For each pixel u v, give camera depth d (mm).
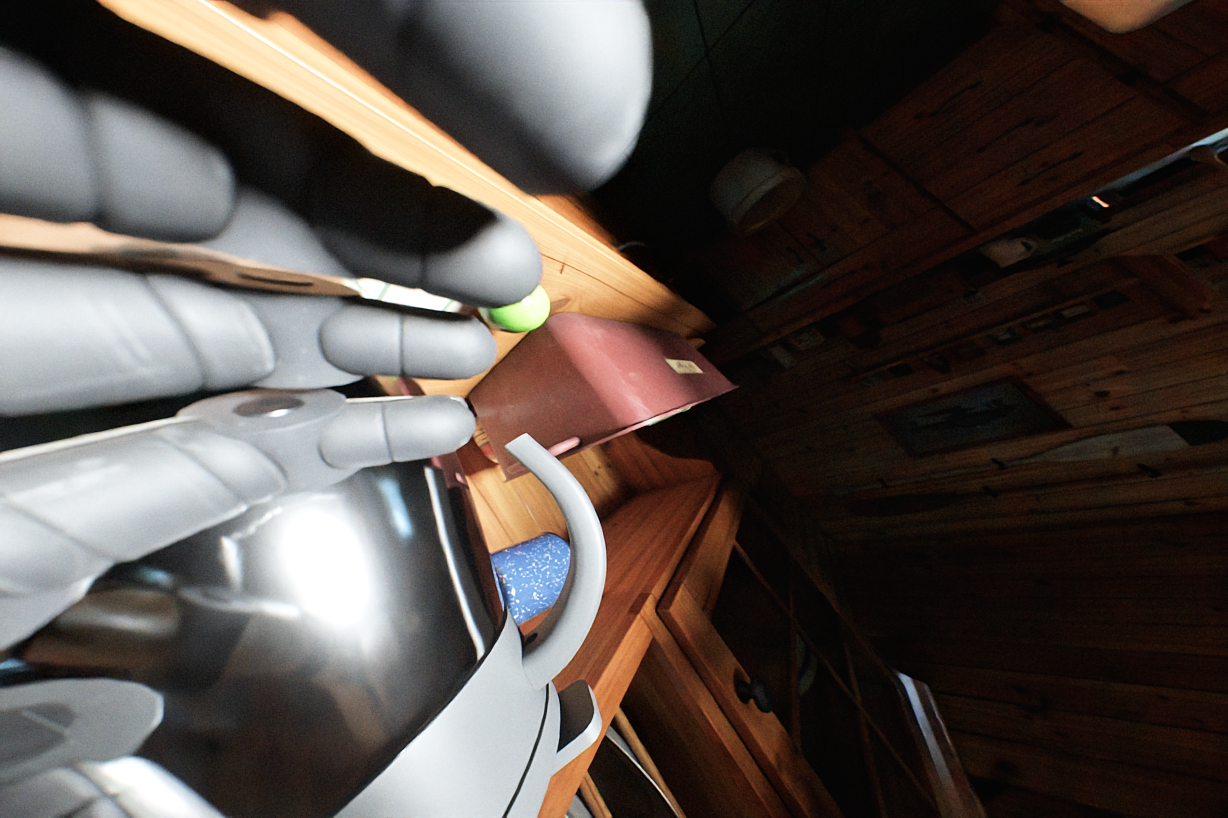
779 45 818
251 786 52
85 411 57
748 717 277
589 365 283
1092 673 920
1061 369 1387
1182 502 1276
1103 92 887
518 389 356
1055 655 997
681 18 678
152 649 51
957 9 924
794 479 2104
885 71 1041
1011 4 950
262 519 63
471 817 64
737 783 266
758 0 702
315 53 103
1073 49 909
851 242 1255
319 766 56
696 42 734
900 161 1134
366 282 178
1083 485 1421
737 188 1134
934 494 1699
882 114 1147
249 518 62
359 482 79
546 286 258
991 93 993
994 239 1090
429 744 66
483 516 525
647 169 1042
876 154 1177
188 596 54
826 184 1261
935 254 1147
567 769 183
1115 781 723
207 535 58
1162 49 828
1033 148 971
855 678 468
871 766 360
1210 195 1121
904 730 488
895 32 916
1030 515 1521
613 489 813
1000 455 1547
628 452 840
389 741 63
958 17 952
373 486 81
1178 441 1247
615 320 396
